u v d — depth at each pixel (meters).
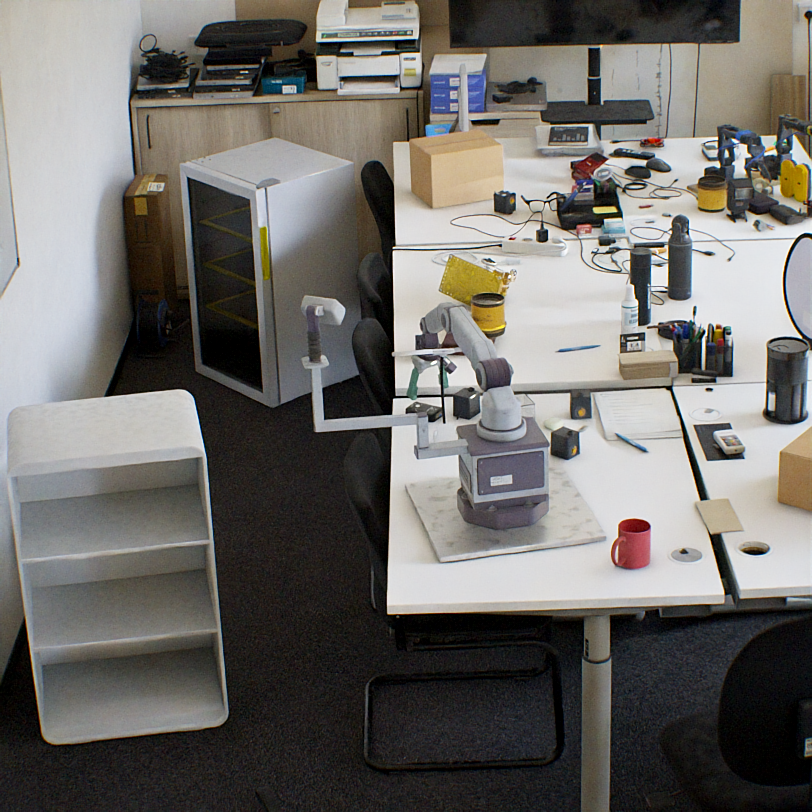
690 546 5.116
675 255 6.547
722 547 5.227
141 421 5.545
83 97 7.442
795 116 8.853
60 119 7.007
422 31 8.785
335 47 8.362
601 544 5.148
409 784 5.478
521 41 8.426
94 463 5.390
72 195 7.206
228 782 5.512
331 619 6.298
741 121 8.897
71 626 5.675
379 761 5.583
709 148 7.963
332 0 8.606
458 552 5.103
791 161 7.431
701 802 4.548
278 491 7.111
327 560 6.645
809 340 6.175
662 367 6.000
